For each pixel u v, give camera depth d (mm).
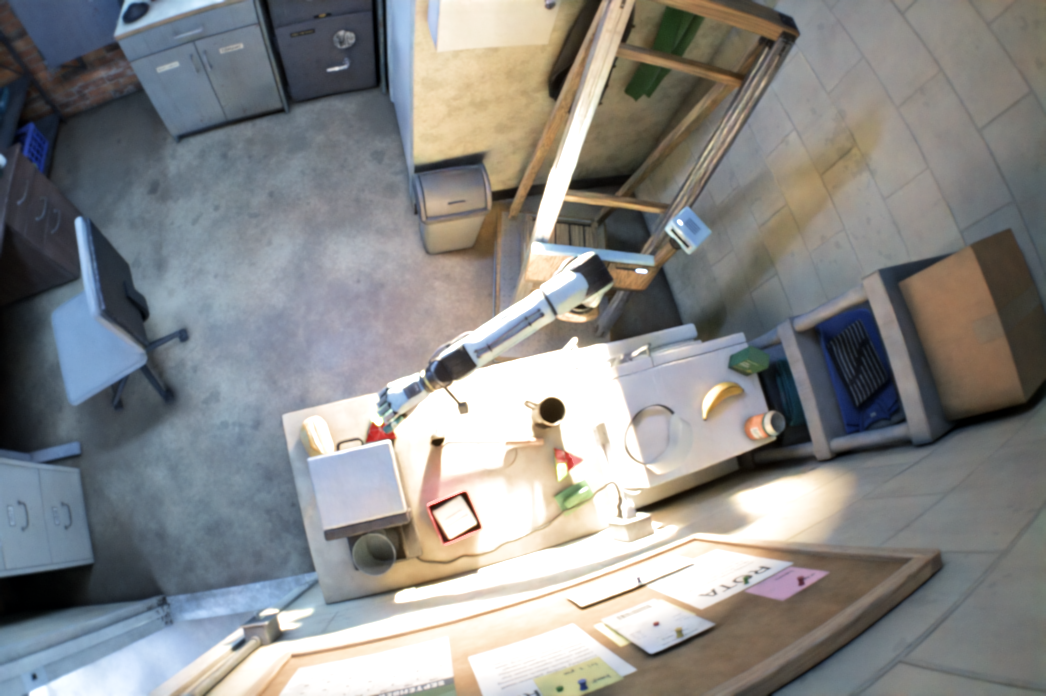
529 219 2249
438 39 1291
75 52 1745
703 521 1091
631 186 1964
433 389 1217
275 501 2071
